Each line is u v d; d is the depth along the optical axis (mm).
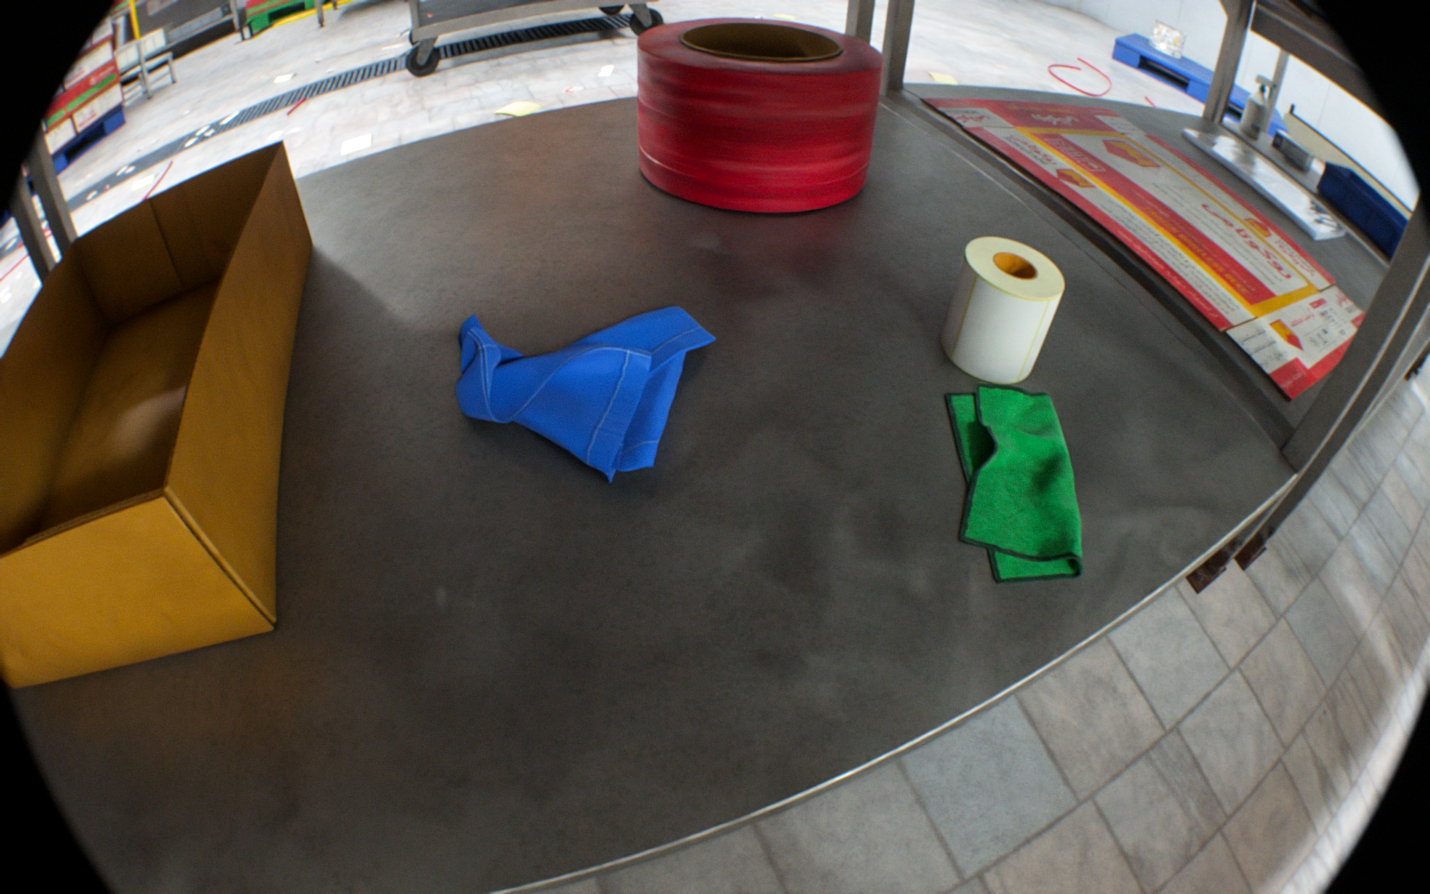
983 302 566
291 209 670
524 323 650
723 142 733
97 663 352
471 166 899
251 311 500
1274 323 752
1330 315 810
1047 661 429
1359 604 671
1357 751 513
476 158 918
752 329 651
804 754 389
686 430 562
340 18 3223
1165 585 468
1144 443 574
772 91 677
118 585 316
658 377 583
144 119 2355
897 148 977
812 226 788
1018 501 518
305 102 1898
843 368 619
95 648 341
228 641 405
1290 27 1165
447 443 545
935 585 471
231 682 383
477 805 355
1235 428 597
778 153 737
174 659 385
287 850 311
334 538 476
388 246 753
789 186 774
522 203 815
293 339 627
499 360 558
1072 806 545
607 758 383
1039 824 536
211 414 384
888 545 494
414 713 391
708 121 720
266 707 376
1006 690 416
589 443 521
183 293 704
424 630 432
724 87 681
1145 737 587
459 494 511
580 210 800
